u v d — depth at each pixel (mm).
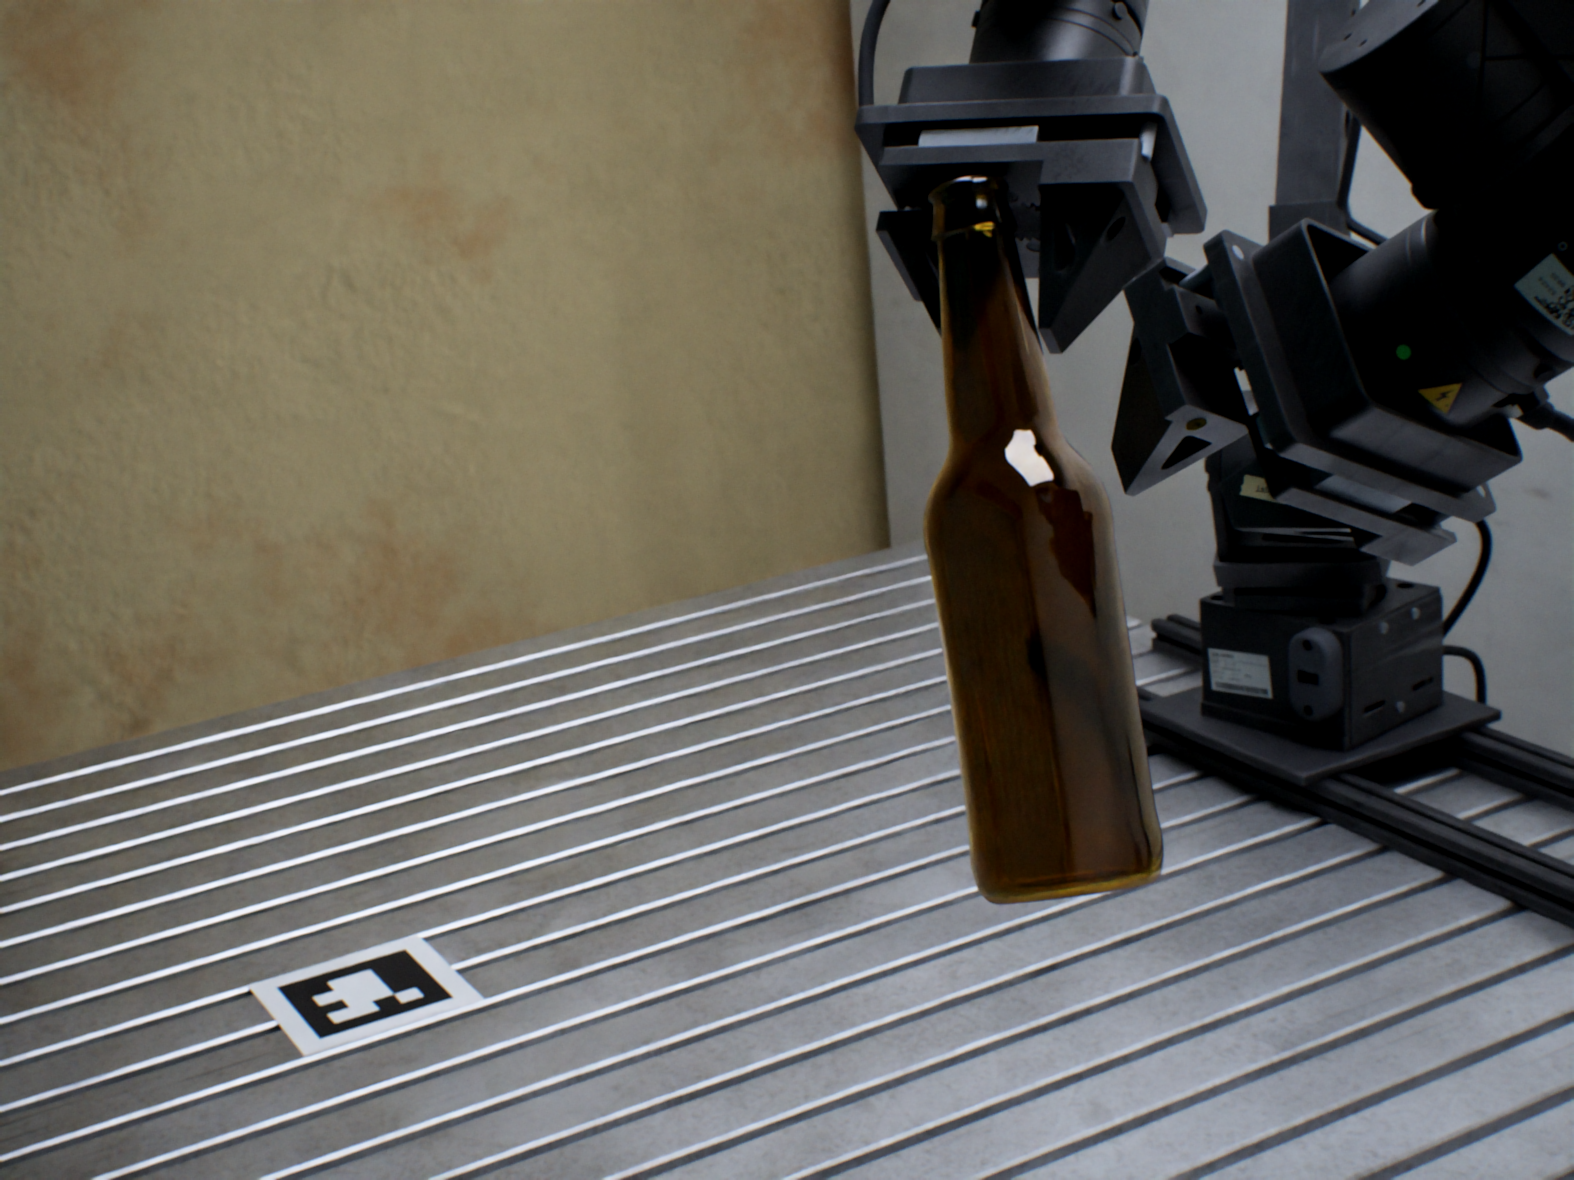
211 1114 1063
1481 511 722
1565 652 1670
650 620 1671
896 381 2410
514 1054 1092
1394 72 625
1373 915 1151
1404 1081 1008
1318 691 1263
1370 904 1168
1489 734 1299
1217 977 1105
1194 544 2025
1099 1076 1029
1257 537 1300
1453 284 657
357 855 1323
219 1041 1130
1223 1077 1020
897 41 2271
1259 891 1191
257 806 1404
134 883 1313
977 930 1171
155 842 1365
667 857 1285
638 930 1203
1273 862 1216
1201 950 1132
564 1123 1030
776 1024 1098
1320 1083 1008
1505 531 1696
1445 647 1376
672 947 1189
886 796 1345
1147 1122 1002
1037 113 793
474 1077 1075
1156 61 1931
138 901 1289
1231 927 1151
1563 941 1110
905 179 811
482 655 1630
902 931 1177
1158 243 799
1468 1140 968
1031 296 2163
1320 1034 1047
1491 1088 993
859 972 1140
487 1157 1009
